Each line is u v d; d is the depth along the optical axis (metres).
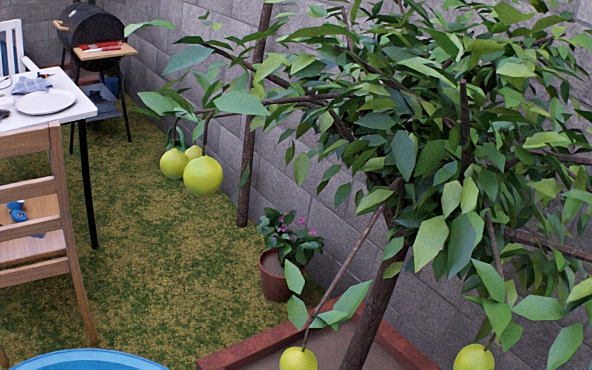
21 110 1.463
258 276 1.991
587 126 0.931
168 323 1.659
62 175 1.100
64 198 1.146
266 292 1.849
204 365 1.375
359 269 1.757
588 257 0.533
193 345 1.589
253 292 1.897
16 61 3.031
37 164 2.491
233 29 2.105
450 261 0.432
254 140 2.092
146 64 3.153
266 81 1.979
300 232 1.721
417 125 0.989
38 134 0.992
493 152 0.542
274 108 0.780
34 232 1.153
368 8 1.419
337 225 1.808
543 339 1.134
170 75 2.822
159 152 2.822
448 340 1.448
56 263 1.264
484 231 0.575
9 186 1.024
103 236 2.038
